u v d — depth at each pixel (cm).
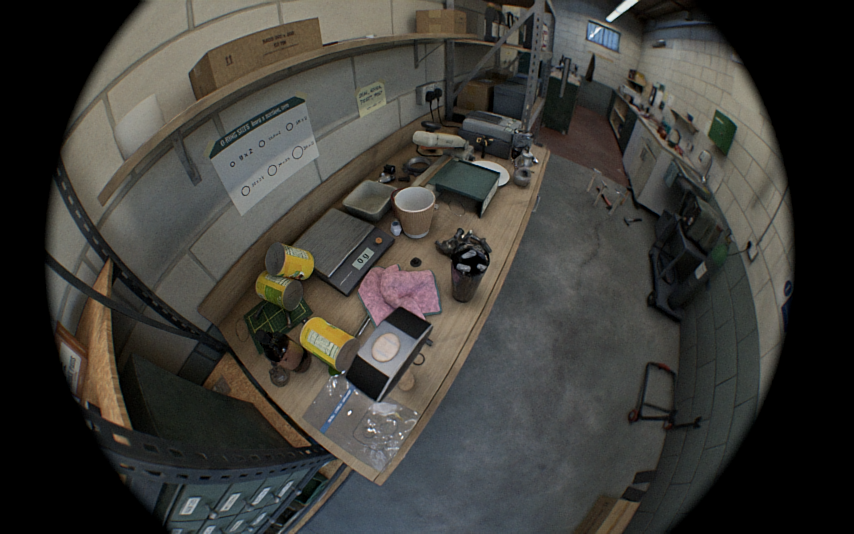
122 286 21.8
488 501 74.8
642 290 145.1
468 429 104.4
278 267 48.3
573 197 217.2
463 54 109.3
